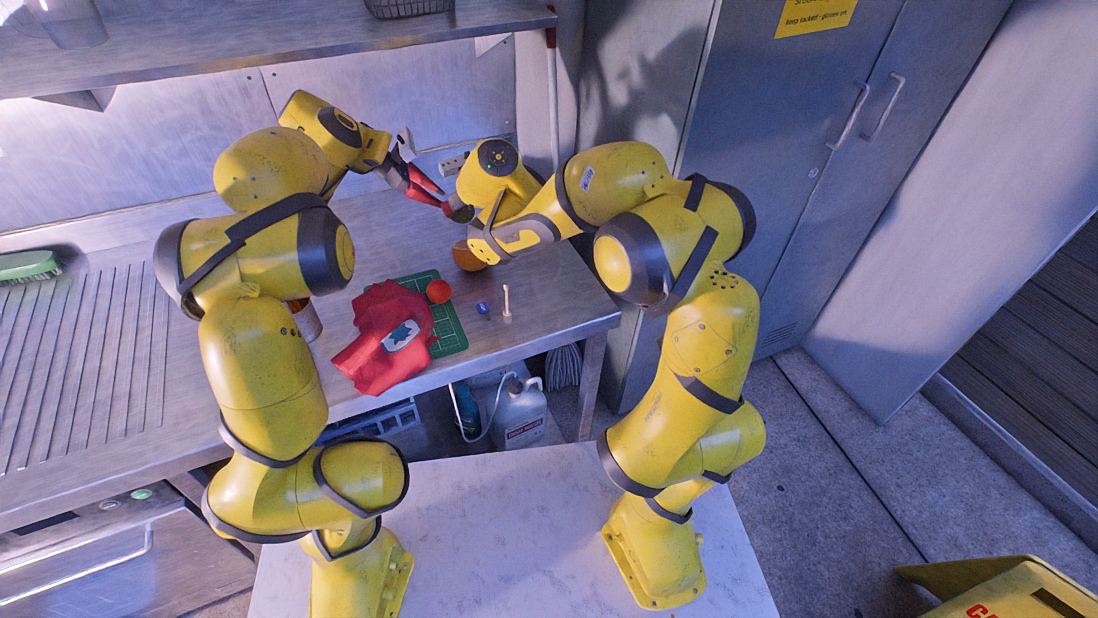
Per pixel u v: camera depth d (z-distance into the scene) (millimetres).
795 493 1837
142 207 1257
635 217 579
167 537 1128
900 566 1628
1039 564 1118
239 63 889
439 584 946
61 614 1163
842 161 1440
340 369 1052
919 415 2070
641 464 714
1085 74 1212
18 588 1043
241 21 995
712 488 1083
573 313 1178
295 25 988
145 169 1209
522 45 1376
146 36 933
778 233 1562
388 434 1370
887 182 1618
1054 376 1695
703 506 1056
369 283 1227
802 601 1602
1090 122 1228
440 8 1061
